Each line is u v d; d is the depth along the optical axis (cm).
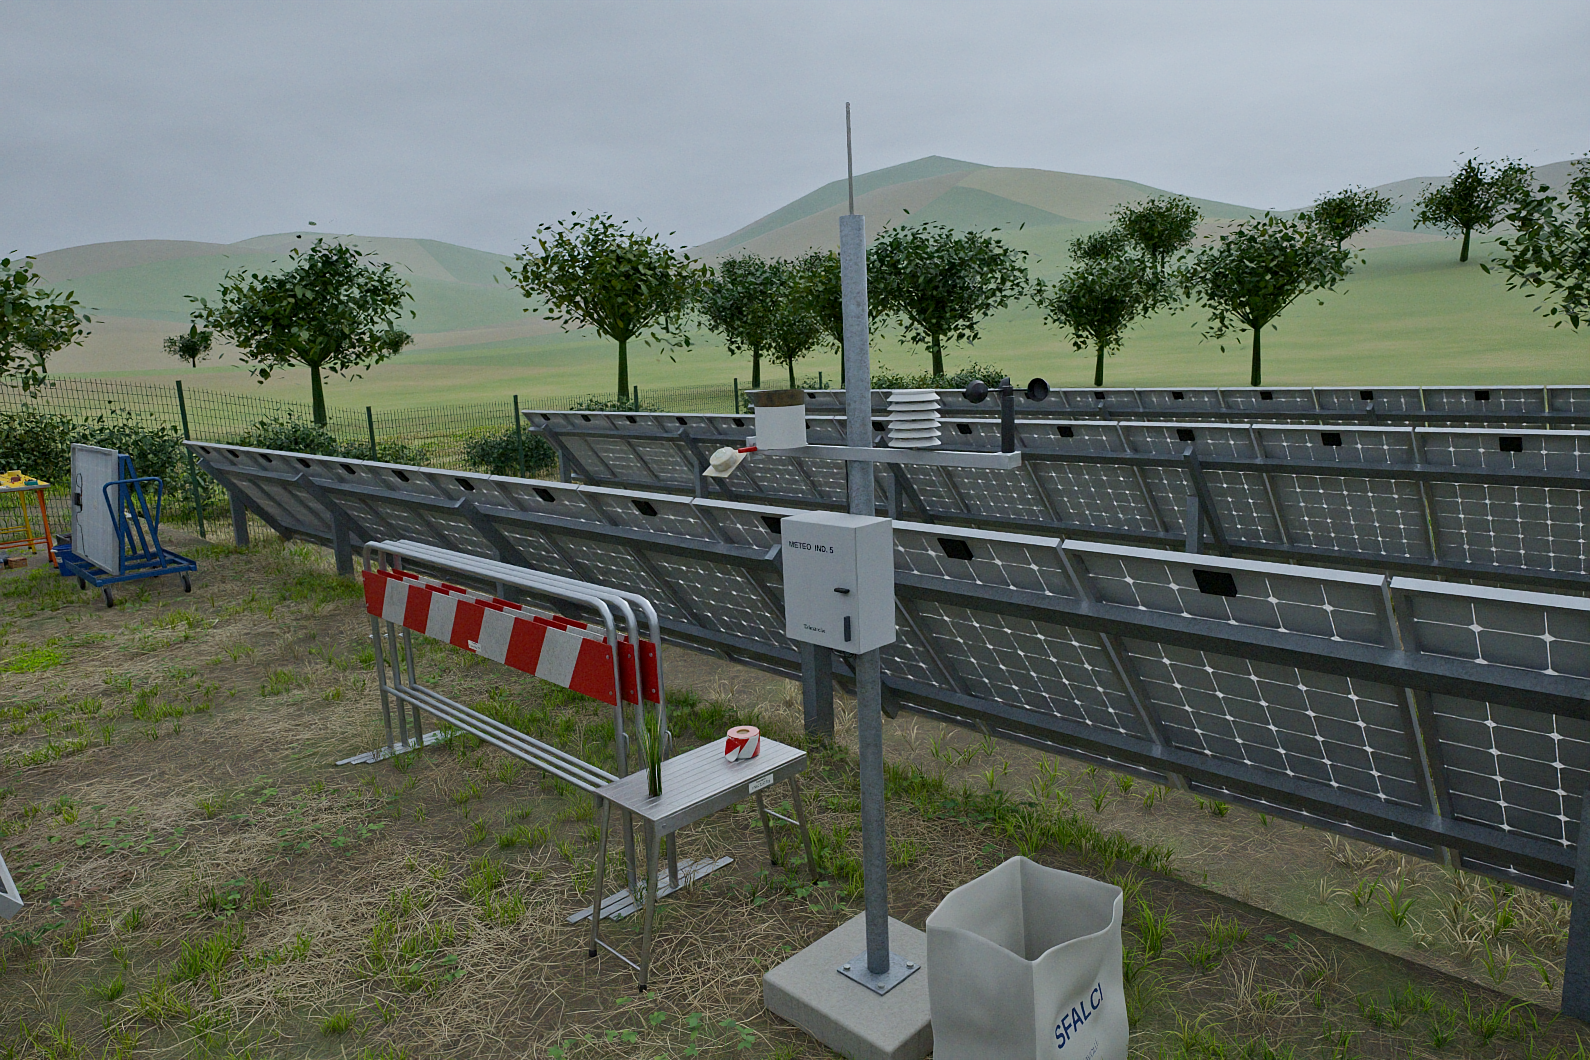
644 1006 275.6
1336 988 268.7
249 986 293.5
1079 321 4680.0
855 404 239.0
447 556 403.6
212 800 423.1
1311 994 266.8
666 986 280.6
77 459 903.6
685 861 351.2
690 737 465.8
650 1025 267.6
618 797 291.5
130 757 475.8
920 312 4815.0
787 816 379.2
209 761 466.0
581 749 452.8
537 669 352.9
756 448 263.5
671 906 324.6
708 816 380.8
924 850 352.1
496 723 408.8
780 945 294.7
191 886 350.5
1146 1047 250.2
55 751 478.6
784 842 362.7
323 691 539.1
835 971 270.4
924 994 259.1
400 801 412.9
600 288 4949.4
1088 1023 228.4
